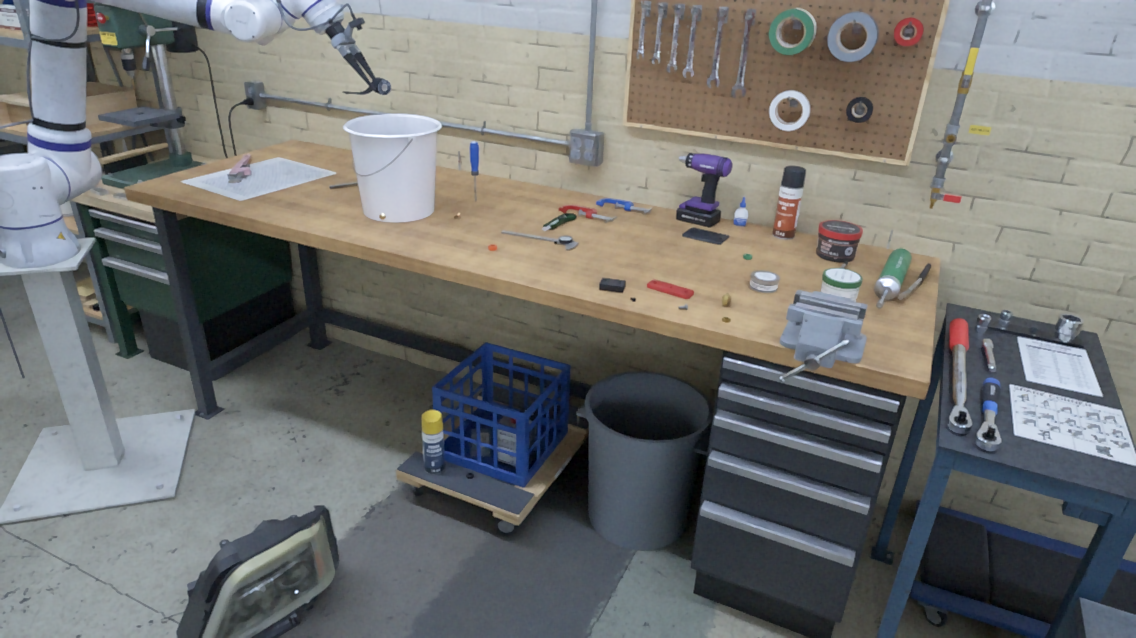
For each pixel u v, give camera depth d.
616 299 1.783
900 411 1.600
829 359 1.463
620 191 2.454
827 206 2.181
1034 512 2.276
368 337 3.271
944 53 1.900
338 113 2.843
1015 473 1.334
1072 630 1.688
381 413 2.874
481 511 2.410
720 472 1.852
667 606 2.095
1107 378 1.612
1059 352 1.708
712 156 2.183
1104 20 1.735
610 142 2.400
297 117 2.942
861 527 1.738
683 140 2.292
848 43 1.965
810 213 2.211
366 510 2.395
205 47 3.007
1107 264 1.929
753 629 2.035
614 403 2.402
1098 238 1.914
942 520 2.262
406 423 2.822
